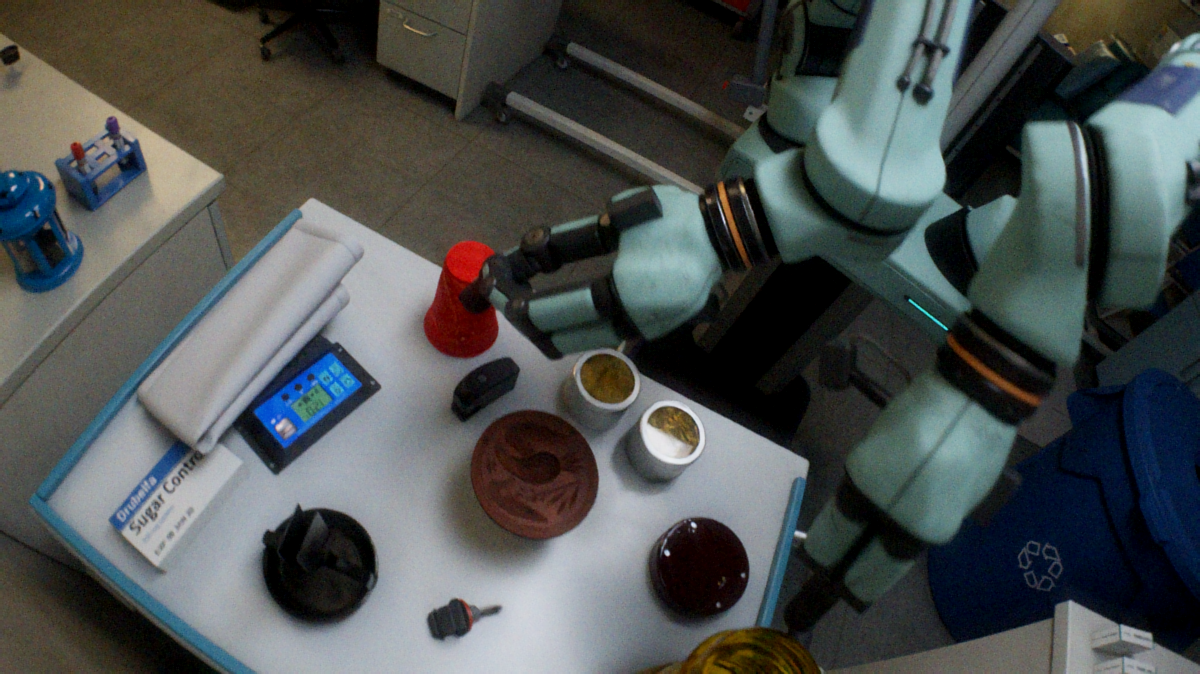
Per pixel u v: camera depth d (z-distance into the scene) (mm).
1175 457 1099
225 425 441
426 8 1958
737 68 3175
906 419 264
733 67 3167
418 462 539
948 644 1588
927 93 316
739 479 625
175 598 401
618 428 620
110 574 381
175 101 1928
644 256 369
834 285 1260
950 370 263
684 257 367
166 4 2239
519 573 508
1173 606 984
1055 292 223
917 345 2311
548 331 417
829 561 303
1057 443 1450
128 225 646
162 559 394
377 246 661
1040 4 650
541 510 459
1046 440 2236
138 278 660
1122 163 196
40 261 535
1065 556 1234
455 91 2178
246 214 1753
